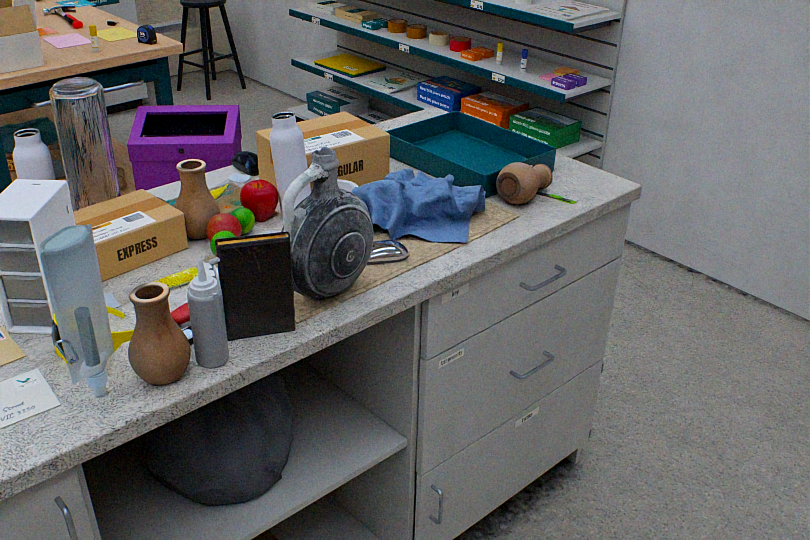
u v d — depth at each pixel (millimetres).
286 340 1341
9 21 2630
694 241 3369
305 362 1986
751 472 2375
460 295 1619
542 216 1758
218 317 1233
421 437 1739
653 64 3238
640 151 3424
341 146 1772
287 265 1296
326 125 1877
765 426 2554
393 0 4224
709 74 3069
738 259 3240
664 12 3124
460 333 1672
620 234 1972
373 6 4359
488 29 3800
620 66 3358
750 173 3078
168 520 1542
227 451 1499
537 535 2161
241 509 1572
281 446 1607
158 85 3074
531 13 3180
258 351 1313
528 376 1865
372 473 1929
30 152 1527
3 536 1108
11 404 1180
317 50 4920
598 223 1878
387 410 1779
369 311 1424
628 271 3392
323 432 1769
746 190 3114
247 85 5467
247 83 5505
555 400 2090
